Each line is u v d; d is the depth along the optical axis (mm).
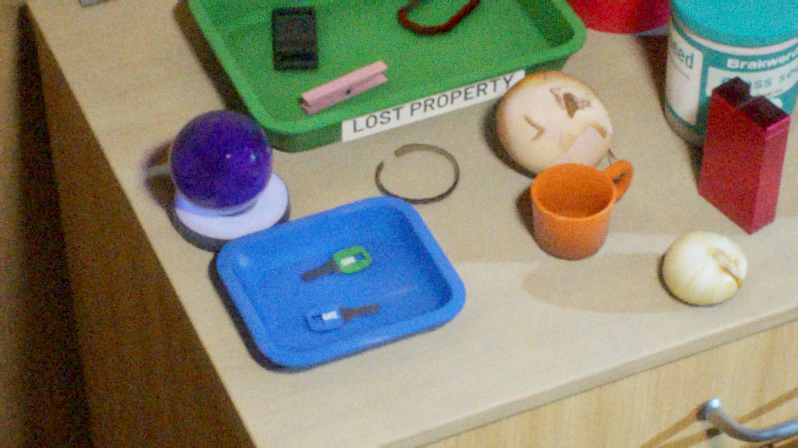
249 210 1644
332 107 1739
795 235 1647
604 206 1634
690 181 1687
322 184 1683
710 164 1647
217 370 1552
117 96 1753
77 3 1834
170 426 1800
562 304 1596
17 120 1943
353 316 1579
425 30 1795
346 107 1684
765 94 1662
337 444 1504
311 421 1518
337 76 1765
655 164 1700
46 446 2230
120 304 1854
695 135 1703
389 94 1750
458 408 1527
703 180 1663
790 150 1712
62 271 2083
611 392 1582
